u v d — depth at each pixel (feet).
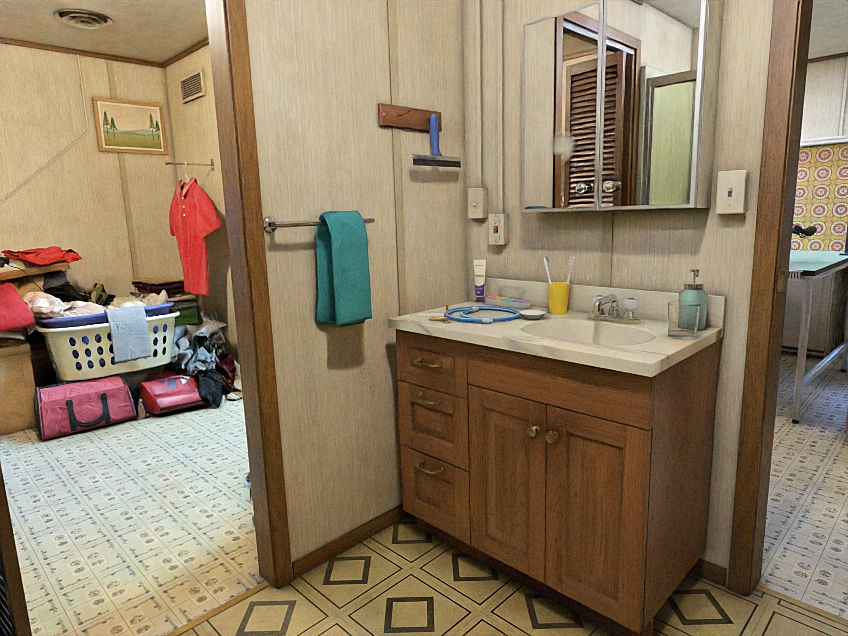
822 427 9.406
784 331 13.802
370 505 6.607
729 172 4.887
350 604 5.495
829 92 14.480
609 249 5.909
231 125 4.941
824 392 11.108
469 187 7.163
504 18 6.418
